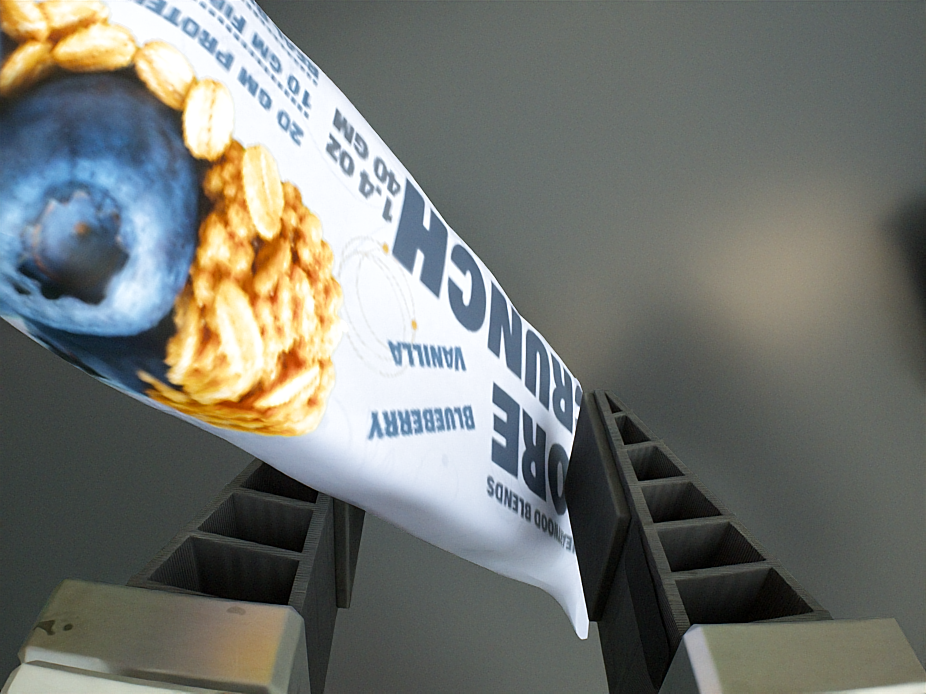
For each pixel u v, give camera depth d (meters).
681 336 0.234
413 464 0.081
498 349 0.110
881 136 0.225
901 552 0.244
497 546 0.103
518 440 0.110
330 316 0.072
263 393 0.062
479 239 0.230
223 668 0.057
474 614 0.245
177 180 0.055
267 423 0.065
